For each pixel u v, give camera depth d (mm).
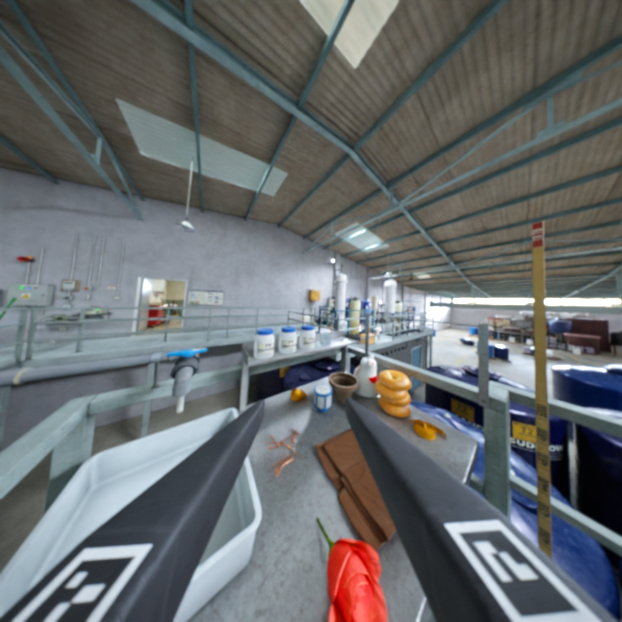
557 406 381
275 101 2065
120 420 3693
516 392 434
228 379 500
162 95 2056
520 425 2251
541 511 362
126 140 2580
